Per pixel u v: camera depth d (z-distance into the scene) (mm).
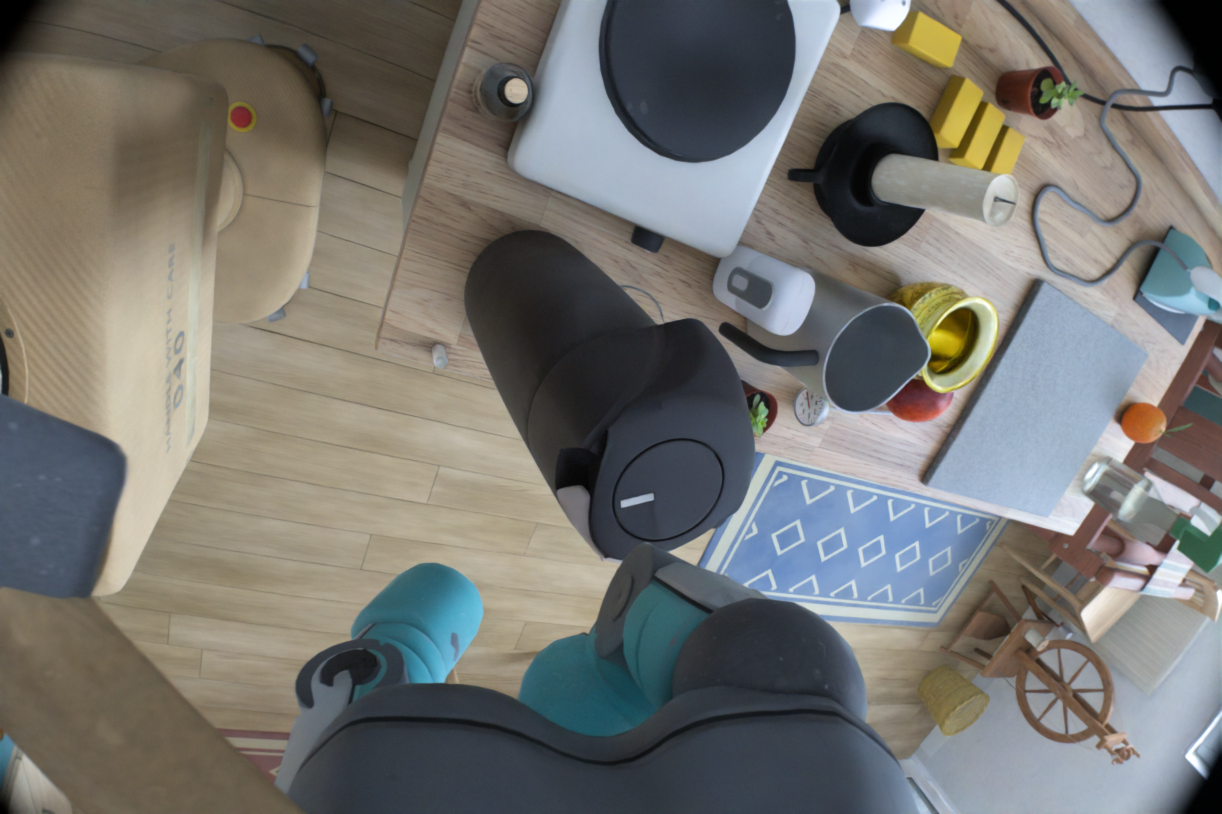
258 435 1440
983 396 782
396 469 1589
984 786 2943
